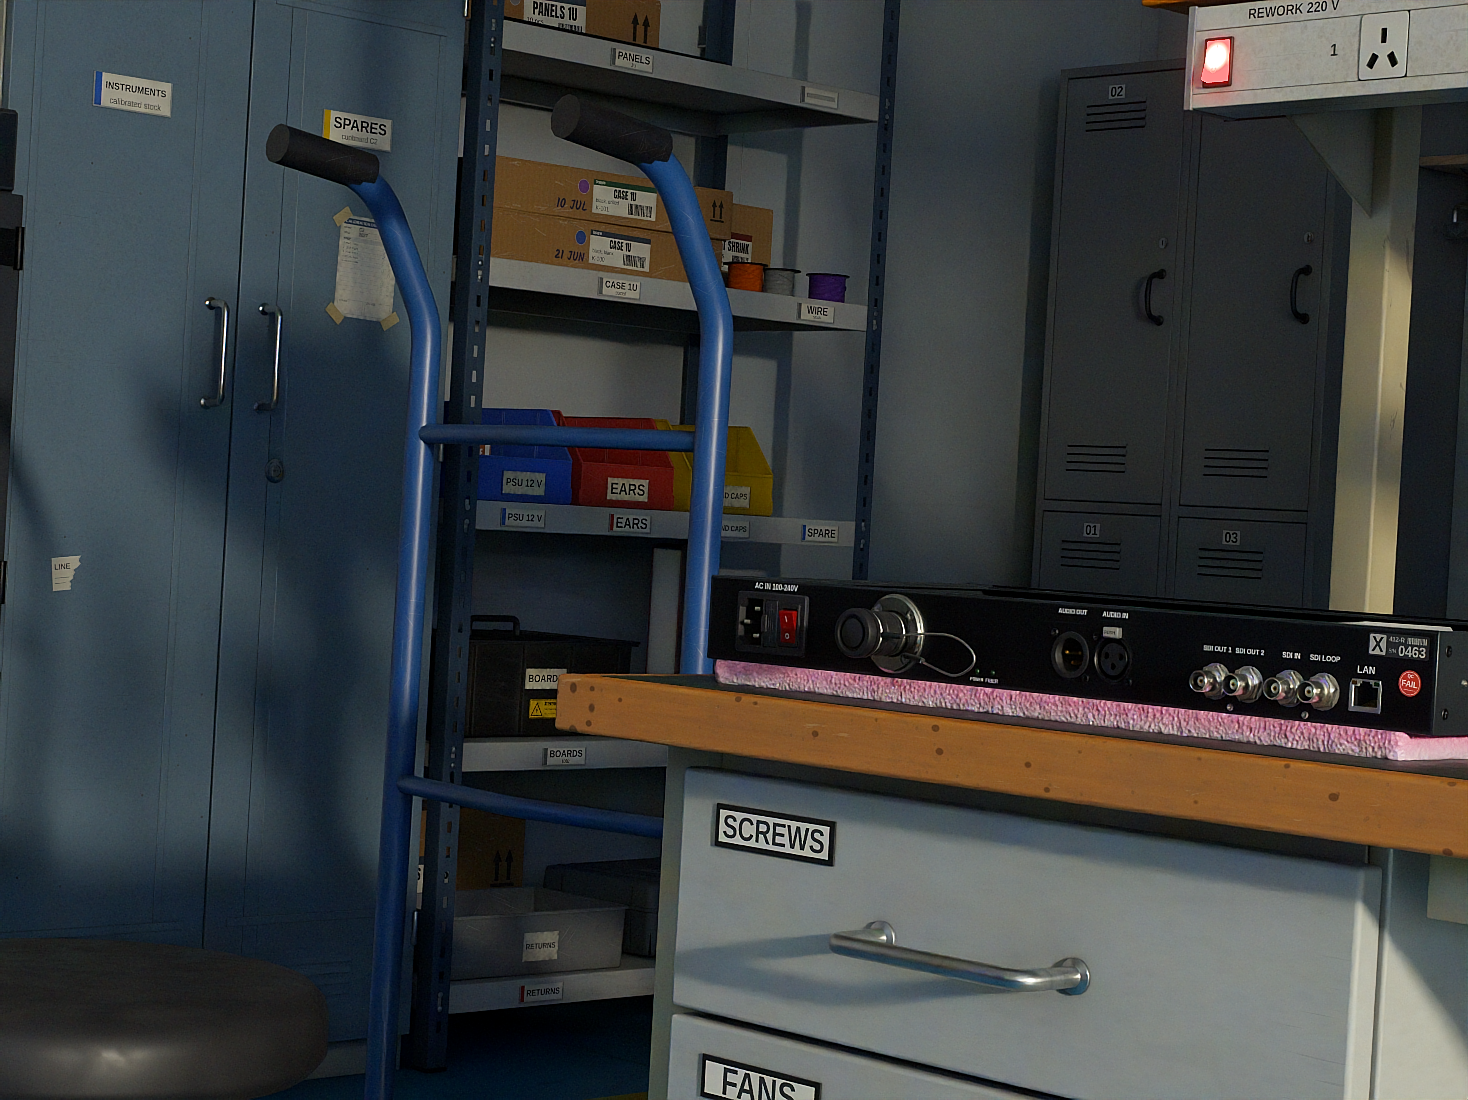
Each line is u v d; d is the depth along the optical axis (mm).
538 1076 4452
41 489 3951
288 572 4234
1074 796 1277
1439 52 1666
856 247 5668
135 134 4025
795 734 1403
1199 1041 1267
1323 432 5395
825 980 1431
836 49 5606
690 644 2144
